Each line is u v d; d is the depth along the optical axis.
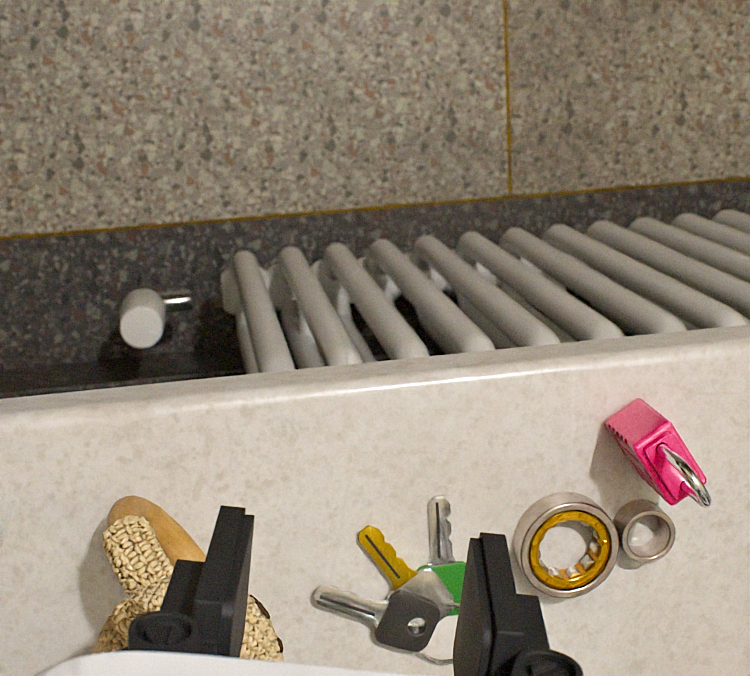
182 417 0.441
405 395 0.454
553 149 1.420
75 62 1.307
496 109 1.397
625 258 1.052
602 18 1.392
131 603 0.338
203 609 0.214
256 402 0.445
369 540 0.461
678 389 0.472
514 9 1.373
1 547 0.442
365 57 1.358
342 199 1.392
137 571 0.385
